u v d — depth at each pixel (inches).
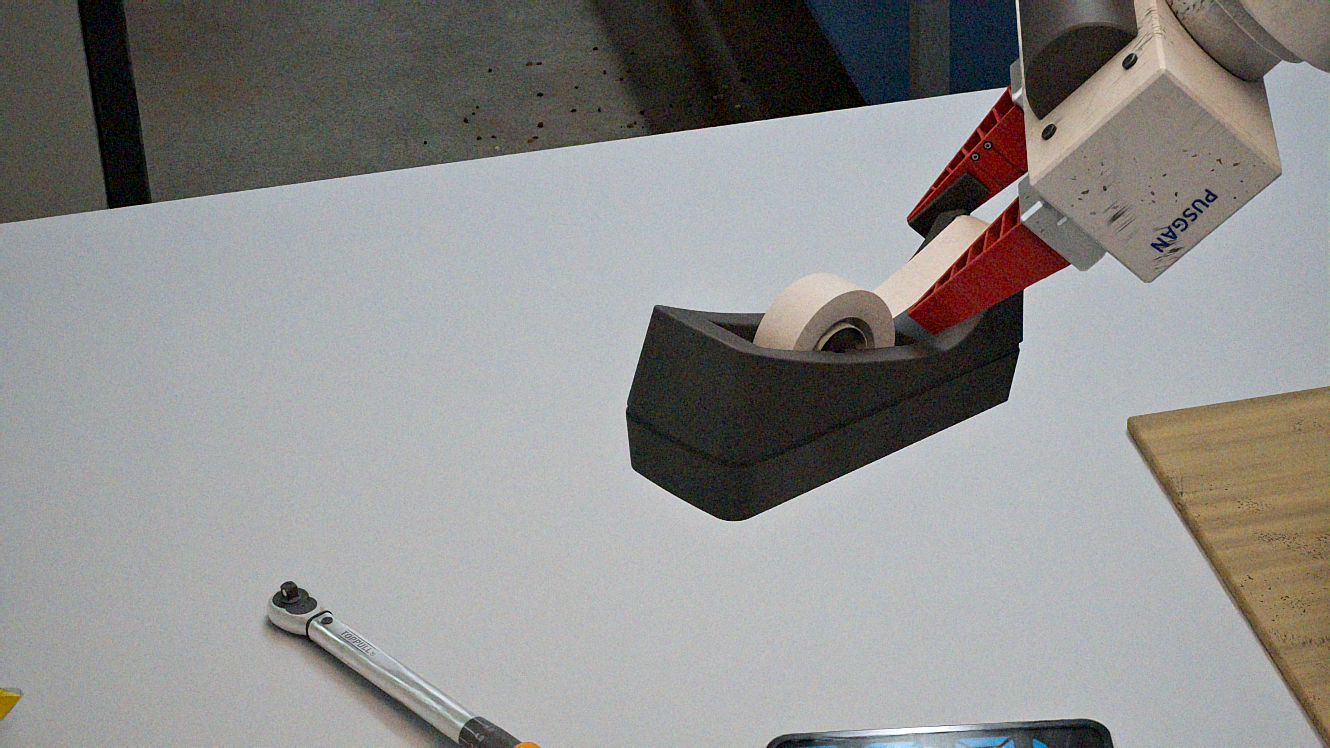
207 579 64.38
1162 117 42.08
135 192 113.81
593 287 73.73
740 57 164.21
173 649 62.40
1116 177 42.64
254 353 71.84
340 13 170.74
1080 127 42.58
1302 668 59.83
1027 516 65.08
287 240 76.24
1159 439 66.69
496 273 74.47
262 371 71.16
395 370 70.96
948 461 66.93
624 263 74.63
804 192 77.22
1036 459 66.86
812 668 61.02
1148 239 43.17
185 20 170.79
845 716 59.72
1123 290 72.63
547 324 72.40
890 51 143.79
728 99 160.21
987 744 56.87
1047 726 57.23
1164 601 62.40
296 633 62.43
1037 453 67.05
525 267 74.66
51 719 60.65
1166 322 71.35
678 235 75.66
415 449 68.17
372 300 73.64
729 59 164.07
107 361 71.81
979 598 62.73
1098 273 73.33
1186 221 42.97
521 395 69.85
